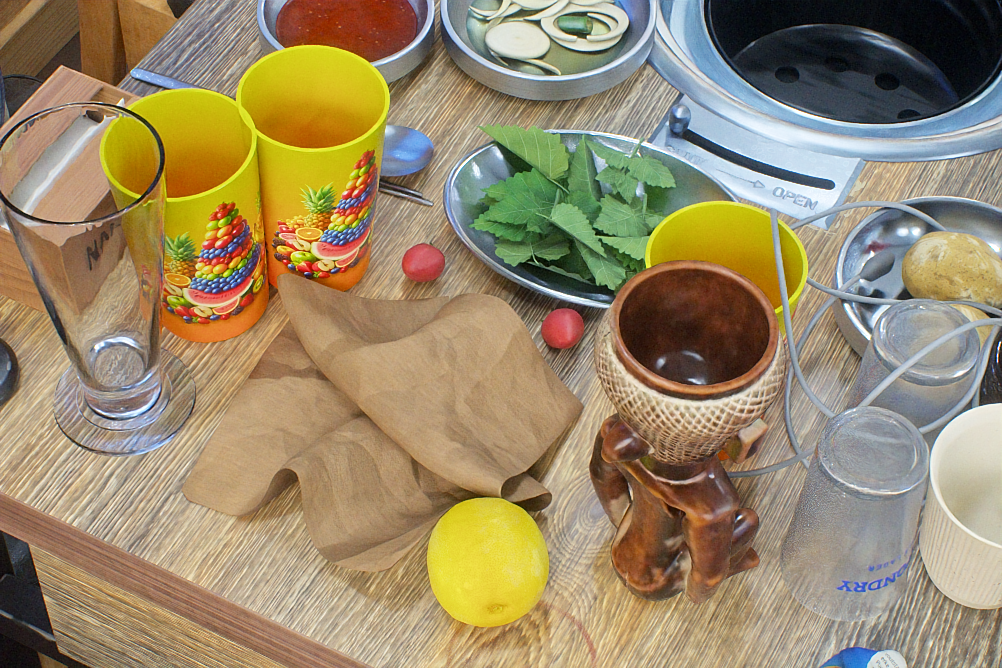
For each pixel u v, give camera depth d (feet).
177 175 3.772
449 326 3.612
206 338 3.801
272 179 3.635
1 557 4.204
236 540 3.545
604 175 3.995
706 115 4.202
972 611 3.482
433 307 3.868
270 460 3.645
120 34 6.279
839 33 4.967
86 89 3.937
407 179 4.085
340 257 3.804
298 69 3.741
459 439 3.523
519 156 4.031
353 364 3.591
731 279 3.081
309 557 3.526
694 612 3.471
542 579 3.351
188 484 3.609
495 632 3.440
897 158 4.135
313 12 4.325
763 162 4.122
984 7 4.668
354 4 4.343
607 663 3.407
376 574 3.507
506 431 3.595
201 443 3.672
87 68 6.418
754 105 4.435
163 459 3.649
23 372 3.765
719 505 3.218
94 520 3.566
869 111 4.811
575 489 3.624
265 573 3.504
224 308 3.740
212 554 3.526
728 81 4.468
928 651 3.432
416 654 3.411
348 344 3.621
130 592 3.674
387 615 3.457
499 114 4.203
